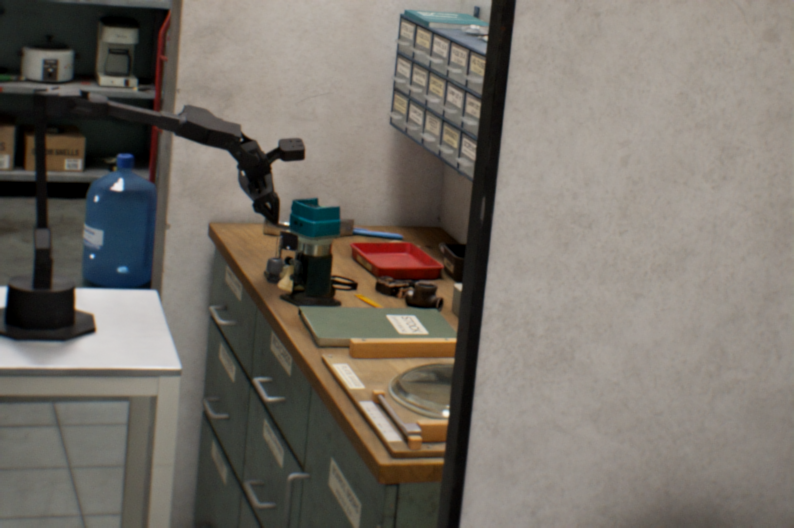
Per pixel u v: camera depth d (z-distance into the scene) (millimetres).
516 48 1817
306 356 2913
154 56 7989
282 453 3096
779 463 2028
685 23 1875
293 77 3817
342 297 3296
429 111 3599
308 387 2936
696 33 1881
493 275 1860
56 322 3070
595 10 1837
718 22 1887
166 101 3855
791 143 1947
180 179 3780
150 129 8051
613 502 1965
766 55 1915
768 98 1926
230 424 3548
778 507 2040
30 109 7901
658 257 1921
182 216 3797
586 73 1848
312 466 2888
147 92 7618
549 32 1825
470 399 1868
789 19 1915
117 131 8051
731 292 1961
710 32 1887
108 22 7609
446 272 3557
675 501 1992
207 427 3785
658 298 1931
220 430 3645
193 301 3844
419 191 3967
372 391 2732
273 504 3130
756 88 1919
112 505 4378
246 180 3195
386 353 2906
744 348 1981
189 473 3921
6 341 3009
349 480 2665
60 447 4731
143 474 3443
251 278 3366
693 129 1904
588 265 1895
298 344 2975
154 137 6501
